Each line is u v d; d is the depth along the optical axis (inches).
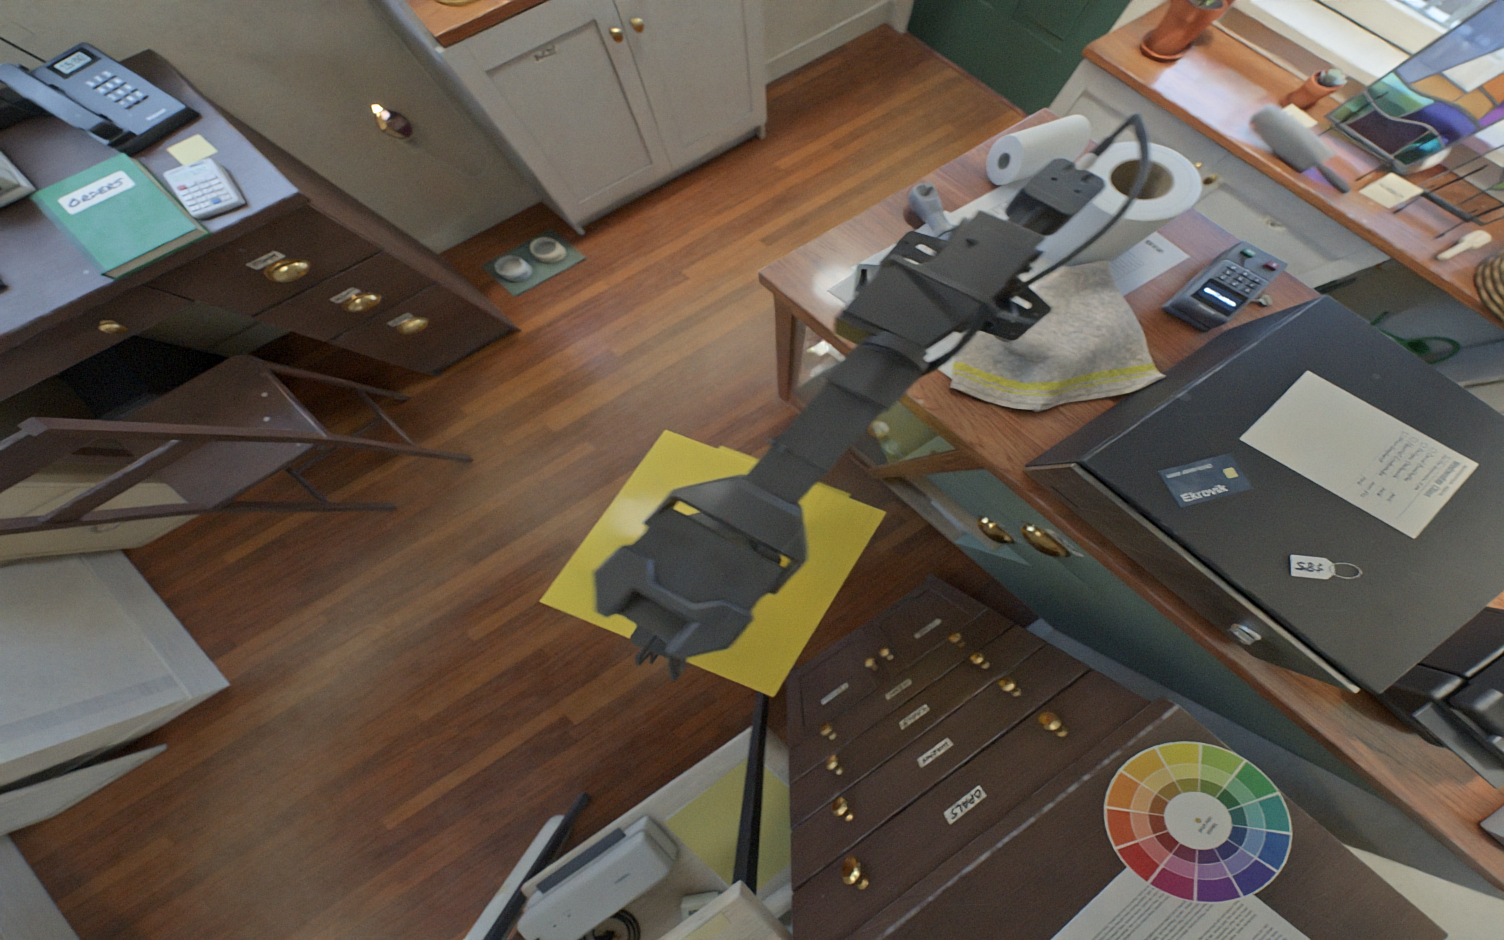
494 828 49.25
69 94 30.20
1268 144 43.06
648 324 60.85
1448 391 17.08
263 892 48.06
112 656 47.06
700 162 65.48
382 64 42.19
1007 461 20.88
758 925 21.93
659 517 9.39
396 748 50.77
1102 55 45.94
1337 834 22.76
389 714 51.45
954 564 54.76
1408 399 17.01
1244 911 18.06
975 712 27.19
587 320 60.96
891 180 65.28
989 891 18.23
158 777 50.17
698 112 55.87
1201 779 18.97
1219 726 30.83
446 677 52.22
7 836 48.94
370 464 57.08
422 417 58.29
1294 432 16.72
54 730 40.43
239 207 30.99
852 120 67.30
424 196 55.11
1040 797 19.40
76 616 47.54
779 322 29.12
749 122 61.68
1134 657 34.92
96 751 47.59
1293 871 18.38
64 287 29.80
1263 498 16.28
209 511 38.45
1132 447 16.64
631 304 61.42
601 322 60.90
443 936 47.31
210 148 31.91
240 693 51.86
